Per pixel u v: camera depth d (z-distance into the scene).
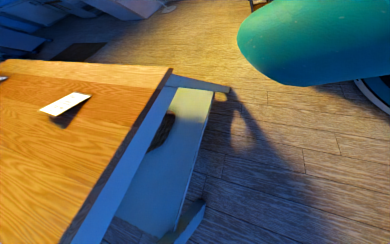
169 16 2.221
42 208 0.257
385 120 0.697
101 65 0.565
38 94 0.510
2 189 0.295
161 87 0.433
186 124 0.728
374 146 0.636
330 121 0.742
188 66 1.280
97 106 0.410
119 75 0.494
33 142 0.364
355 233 0.485
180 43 1.587
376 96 0.668
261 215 0.557
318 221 0.519
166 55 1.474
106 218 0.303
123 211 0.532
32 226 0.241
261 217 0.553
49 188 0.278
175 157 0.628
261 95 0.928
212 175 0.679
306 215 0.535
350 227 0.496
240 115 0.861
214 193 0.631
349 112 0.754
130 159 0.361
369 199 0.532
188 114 0.767
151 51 1.589
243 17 1.723
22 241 0.229
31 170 0.312
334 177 0.592
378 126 0.685
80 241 0.265
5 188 0.295
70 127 0.375
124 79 0.473
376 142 0.645
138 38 1.888
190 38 1.621
